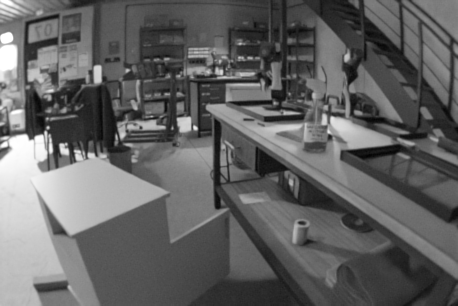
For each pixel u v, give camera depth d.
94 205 0.845
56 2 4.164
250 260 1.695
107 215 0.792
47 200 0.847
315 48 5.383
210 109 2.008
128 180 1.050
